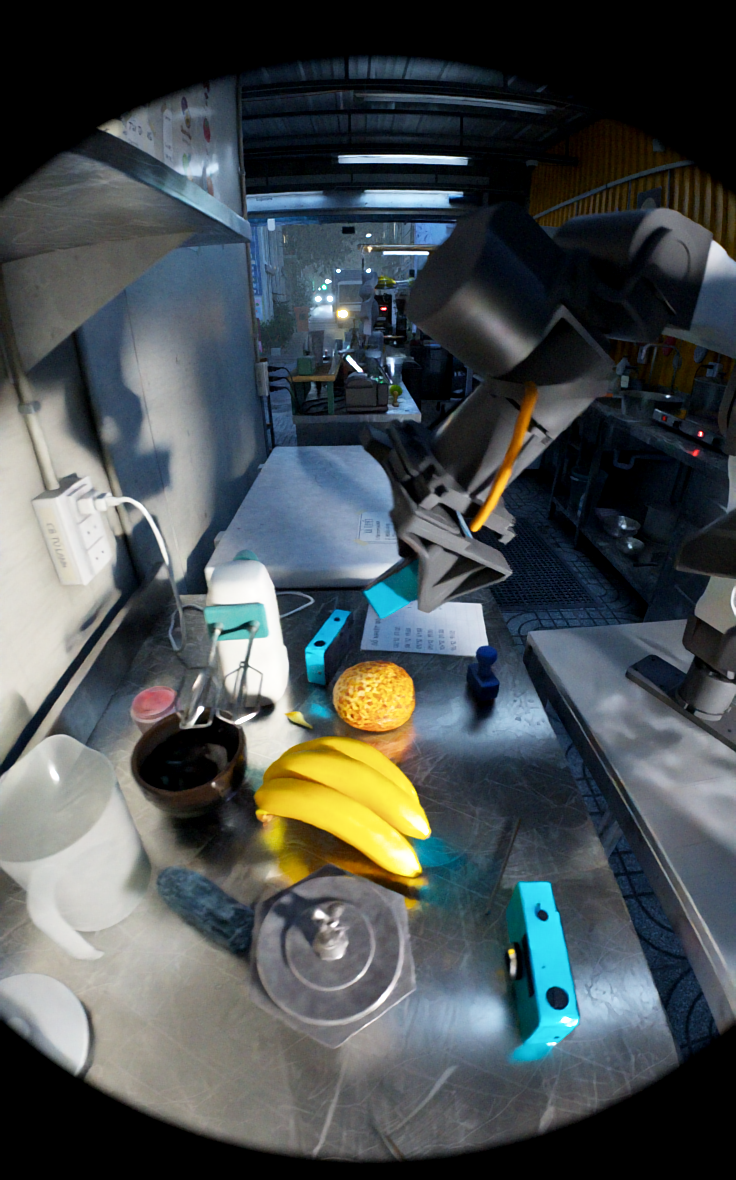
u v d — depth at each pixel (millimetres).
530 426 271
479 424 275
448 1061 316
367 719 575
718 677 543
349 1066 315
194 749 551
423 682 678
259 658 592
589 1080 294
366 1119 283
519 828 486
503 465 268
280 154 3592
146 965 372
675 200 2458
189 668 469
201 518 1167
